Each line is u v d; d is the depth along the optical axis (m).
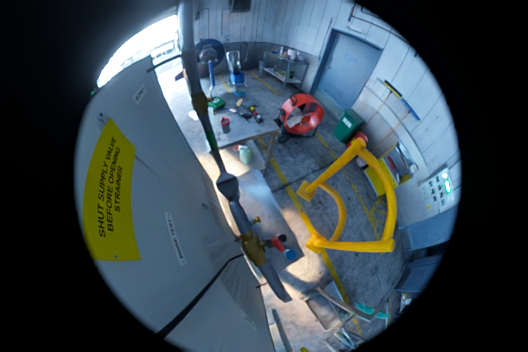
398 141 1.231
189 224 0.219
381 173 0.625
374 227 1.457
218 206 0.662
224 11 0.959
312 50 1.793
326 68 1.975
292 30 1.682
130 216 0.067
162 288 0.055
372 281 0.998
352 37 0.831
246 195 0.882
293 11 1.033
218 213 0.578
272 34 2.295
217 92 2.493
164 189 0.171
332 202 1.586
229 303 0.153
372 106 1.457
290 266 1.176
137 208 0.085
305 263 1.201
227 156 1.362
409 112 0.777
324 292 0.830
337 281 1.074
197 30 1.289
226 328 0.075
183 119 1.982
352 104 1.846
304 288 1.041
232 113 0.869
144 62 0.079
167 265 0.089
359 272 1.115
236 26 1.700
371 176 1.746
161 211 0.138
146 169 0.128
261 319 0.197
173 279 0.082
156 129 0.181
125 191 0.070
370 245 0.516
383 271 1.058
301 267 1.176
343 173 1.831
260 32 2.174
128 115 0.081
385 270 1.060
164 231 0.124
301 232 1.373
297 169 1.747
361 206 1.605
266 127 0.832
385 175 0.604
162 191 0.162
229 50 2.528
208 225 0.344
